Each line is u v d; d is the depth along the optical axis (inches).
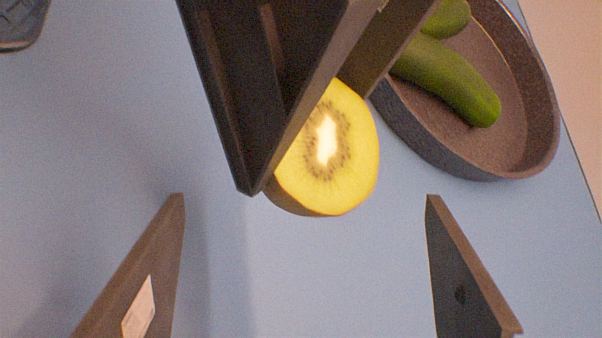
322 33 4.96
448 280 5.56
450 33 20.64
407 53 17.83
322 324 13.32
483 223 18.55
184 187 12.86
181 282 11.82
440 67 18.18
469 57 22.71
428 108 19.49
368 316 14.19
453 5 20.11
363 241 15.21
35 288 10.19
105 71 13.02
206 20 5.83
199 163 13.37
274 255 13.42
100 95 12.68
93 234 11.22
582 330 19.08
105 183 11.83
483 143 20.49
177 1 5.94
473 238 17.91
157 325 5.61
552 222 20.98
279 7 5.12
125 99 13.00
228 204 13.32
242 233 13.19
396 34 7.19
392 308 14.75
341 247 14.69
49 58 12.36
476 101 19.06
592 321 19.65
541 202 21.15
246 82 6.04
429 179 17.96
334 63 4.89
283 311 12.88
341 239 14.80
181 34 14.82
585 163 24.05
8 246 10.24
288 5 5.04
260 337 12.28
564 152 23.97
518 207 20.13
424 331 15.02
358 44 7.68
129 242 11.57
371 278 14.79
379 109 17.79
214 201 13.14
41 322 10.00
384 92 17.19
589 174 23.83
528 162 20.50
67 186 11.35
